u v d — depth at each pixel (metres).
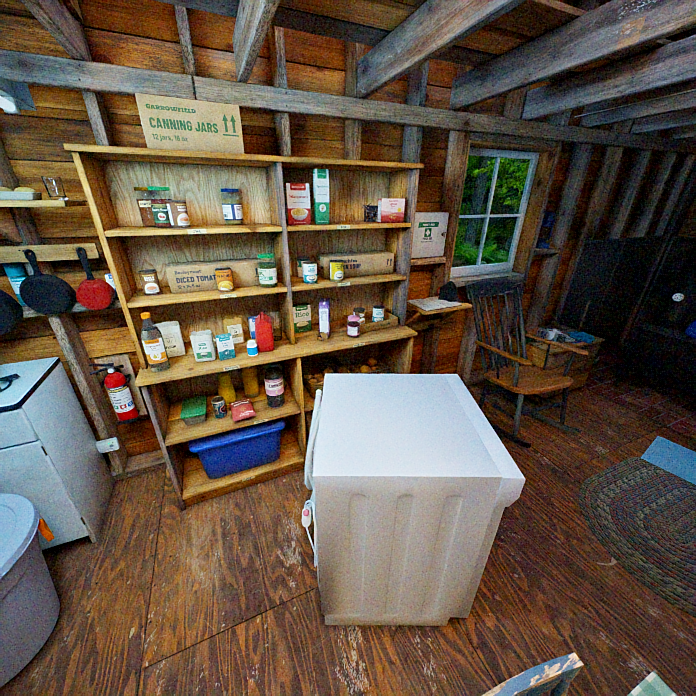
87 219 1.524
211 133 1.242
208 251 1.646
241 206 1.555
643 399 2.786
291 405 1.865
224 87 1.380
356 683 1.148
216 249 1.657
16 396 1.253
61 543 1.523
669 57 1.410
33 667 1.188
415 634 1.277
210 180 1.526
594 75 1.671
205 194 1.541
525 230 2.595
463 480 0.933
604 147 2.658
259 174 1.597
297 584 1.441
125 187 1.412
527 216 2.559
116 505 1.811
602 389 2.932
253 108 1.467
